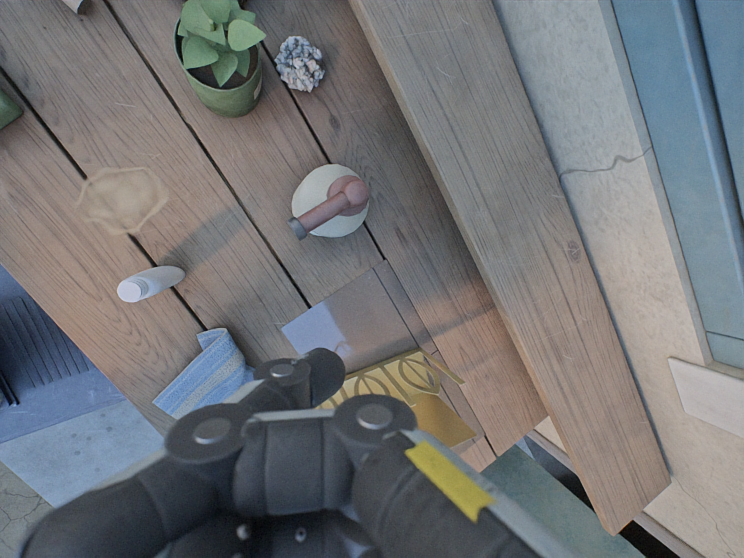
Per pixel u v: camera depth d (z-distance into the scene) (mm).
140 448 1264
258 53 385
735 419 367
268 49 477
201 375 499
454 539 59
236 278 509
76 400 951
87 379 951
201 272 495
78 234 447
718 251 304
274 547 88
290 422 88
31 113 416
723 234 293
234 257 504
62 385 937
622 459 479
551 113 357
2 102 382
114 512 64
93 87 429
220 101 412
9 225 426
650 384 458
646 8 253
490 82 341
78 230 447
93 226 450
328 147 518
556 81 333
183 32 347
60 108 423
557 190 382
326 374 152
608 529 499
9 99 398
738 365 348
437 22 317
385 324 586
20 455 1161
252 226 505
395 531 66
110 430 1227
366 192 305
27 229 432
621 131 307
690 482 502
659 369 429
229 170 485
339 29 497
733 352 345
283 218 515
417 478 71
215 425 87
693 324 355
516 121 355
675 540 619
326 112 509
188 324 500
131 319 479
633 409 470
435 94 327
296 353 552
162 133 456
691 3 241
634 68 281
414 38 314
